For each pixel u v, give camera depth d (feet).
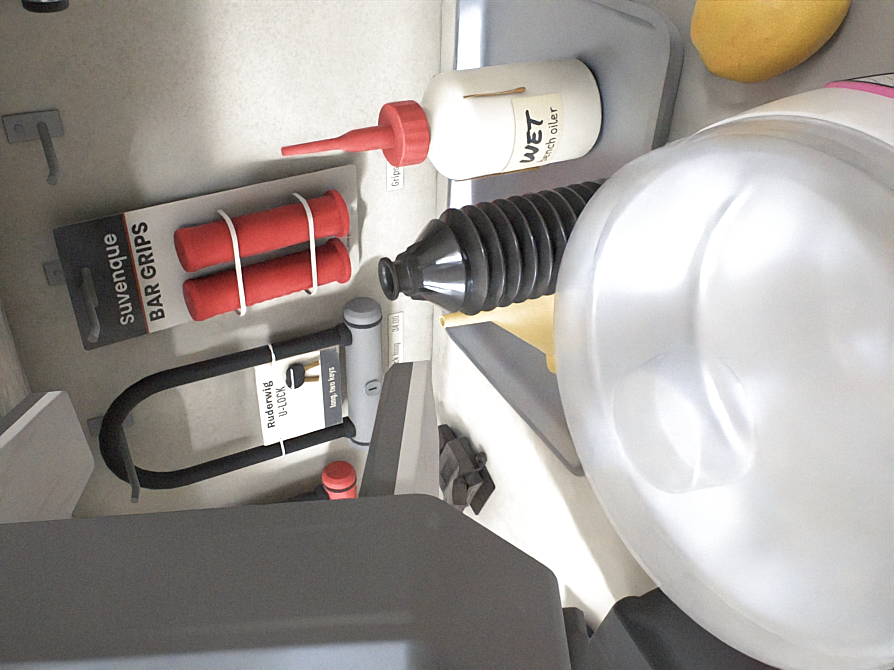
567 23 1.553
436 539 0.297
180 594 0.282
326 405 2.348
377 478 0.391
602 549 1.926
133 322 1.938
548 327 1.764
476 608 0.283
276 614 0.269
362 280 2.324
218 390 2.278
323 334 2.206
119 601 0.282
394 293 1.063
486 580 0.299
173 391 2.208
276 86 1.914
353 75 1.993
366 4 1.918
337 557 0.290
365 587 0.276
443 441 2.521
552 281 1.151
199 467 2.239
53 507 0.510
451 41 2.000
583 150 1.558
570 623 0.334
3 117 1.664
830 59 1.087
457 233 1.081
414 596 0.270
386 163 2.165
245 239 1.879
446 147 1.430
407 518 0.304
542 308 1.748
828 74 1.095
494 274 1.081
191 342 2.157
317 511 0.313
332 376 2.303
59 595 0.287
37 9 1.427
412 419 0.445
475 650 0.267
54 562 0.303
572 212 1.123
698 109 1.321
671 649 1.163
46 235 1.833
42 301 1.906
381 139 1.402
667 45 1.251
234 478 2.473
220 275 1.941
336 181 2.080
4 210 1.762
